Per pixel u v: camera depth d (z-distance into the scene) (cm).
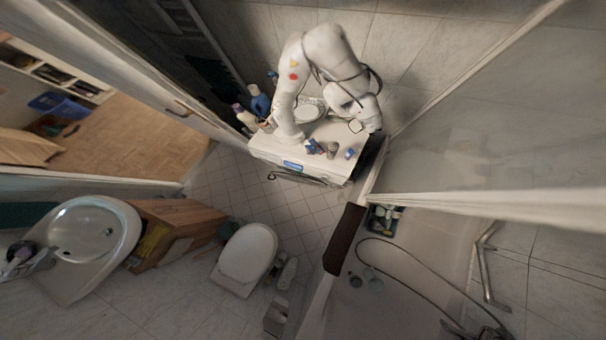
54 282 59.9
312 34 24.8
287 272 105.7
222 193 152.4
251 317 77.5
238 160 165.9
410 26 43.1
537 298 50.0
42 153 177.3
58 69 186.9
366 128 47.4
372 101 39.5
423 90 61.3
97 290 65.4
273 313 76.1
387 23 44.3
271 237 93.9
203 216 113.6
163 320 63.0
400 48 49.4
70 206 72.9
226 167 163.8
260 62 77.3
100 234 74.8
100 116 212.0
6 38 146.8
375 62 56.8
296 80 32.7
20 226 76.7
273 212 140.9
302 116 77.9
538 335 46.4
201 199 151.7
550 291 48.3
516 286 55.6
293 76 31.5
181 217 99.6
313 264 122.2
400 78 59.7
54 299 57.2
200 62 82.7
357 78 31.7
